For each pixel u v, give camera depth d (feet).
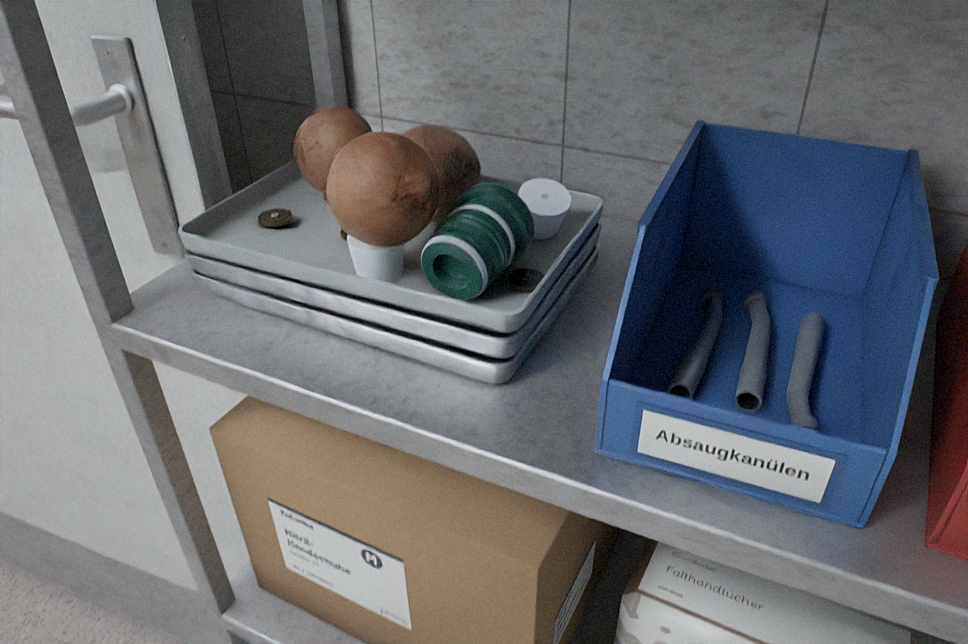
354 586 2.214
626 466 1.374
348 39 2.344
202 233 1.847
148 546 3.786
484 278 1.519
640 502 1.301
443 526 1.831
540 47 2.077
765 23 1.787
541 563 1.741
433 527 1.839
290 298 1.728
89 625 4.444
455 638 2.086
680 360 1.622
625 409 1.314
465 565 1.860
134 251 2.525
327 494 2.005
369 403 1.531
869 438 1.317
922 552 1.199
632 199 2.198
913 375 1.141
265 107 2.650
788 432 1.196
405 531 1.912
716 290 1.766
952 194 1.797
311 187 2.100
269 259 1.673
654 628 2.110
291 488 2.086
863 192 1.683
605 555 2.576
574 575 2.150
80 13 2.046
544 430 1.459
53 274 2.781
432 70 2.269
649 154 2.100
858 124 1.812
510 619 1.893
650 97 2.012
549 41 2.056
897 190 1.652
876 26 1.683
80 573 4.359
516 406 1.519
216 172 2.297
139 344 1.774
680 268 1.956
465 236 1.535
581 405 1.520
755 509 1.283
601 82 2.052
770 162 1.735
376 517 1.945
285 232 1.869
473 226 1.533
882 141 1.807
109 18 2.018
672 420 1.276
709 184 1.826
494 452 1.409
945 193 1.803
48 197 1.620
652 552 2.252
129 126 2.182
